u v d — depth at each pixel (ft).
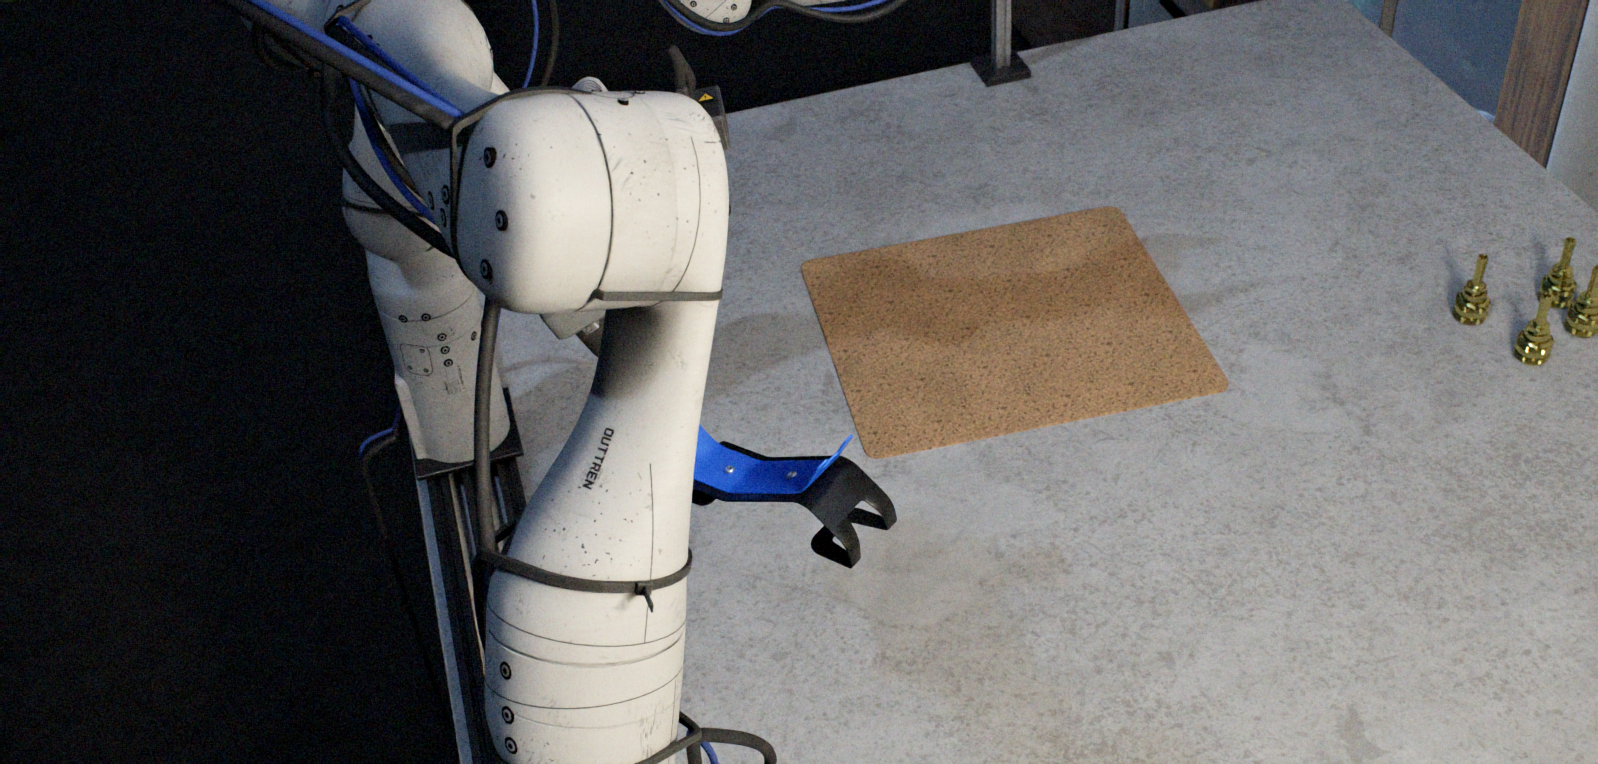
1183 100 6.707
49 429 9.990
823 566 4.904
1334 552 4.807
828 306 5.833
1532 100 6.982
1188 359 5.484
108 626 8.727
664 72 12.714
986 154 6.508
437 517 5.078
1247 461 5.114
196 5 14.139
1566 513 4.861
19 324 10.824
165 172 12.124
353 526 9.170
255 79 13.085
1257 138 6.461
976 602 4.757
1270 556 4.812
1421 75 6.725
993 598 4.764
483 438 2.414
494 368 5.173
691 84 3.209
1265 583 4.736
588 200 2.152
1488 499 4.924
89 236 11.553
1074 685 4.507
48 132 12.685
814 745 4.416
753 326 5.790
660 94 2.321
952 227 6.154
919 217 6.217
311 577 8.895
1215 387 5.370
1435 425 5.178
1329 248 5.899
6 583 9.022
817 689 4.558
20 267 11.323
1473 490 4.956
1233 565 4.796
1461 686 4.417
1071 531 4.942
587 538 2.373
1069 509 5.011
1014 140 6.570
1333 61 6.854
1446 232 5.923
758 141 6.696
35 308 10.947
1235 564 4.798
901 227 6.176
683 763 4.401
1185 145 6.459
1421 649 4.519
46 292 11.077
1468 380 5.324
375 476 9.467
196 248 11.347
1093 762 4.314
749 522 5.063
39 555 9.170
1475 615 4.596
